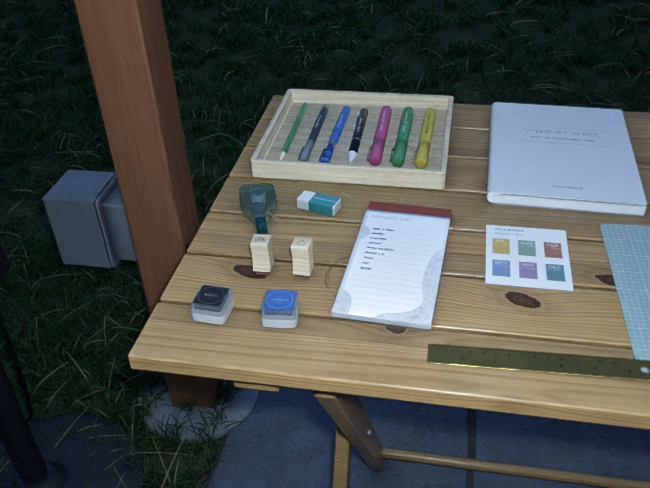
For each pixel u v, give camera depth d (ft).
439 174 2.507
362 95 3.044
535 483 4.207
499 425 4.555
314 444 4.491
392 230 2.324
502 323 1.987
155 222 3.872
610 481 3.908
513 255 2.226
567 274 2.143
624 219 2.360
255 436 4.561
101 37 3.277
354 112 3.015
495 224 2.365
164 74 3.528
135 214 3.860
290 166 2.601
